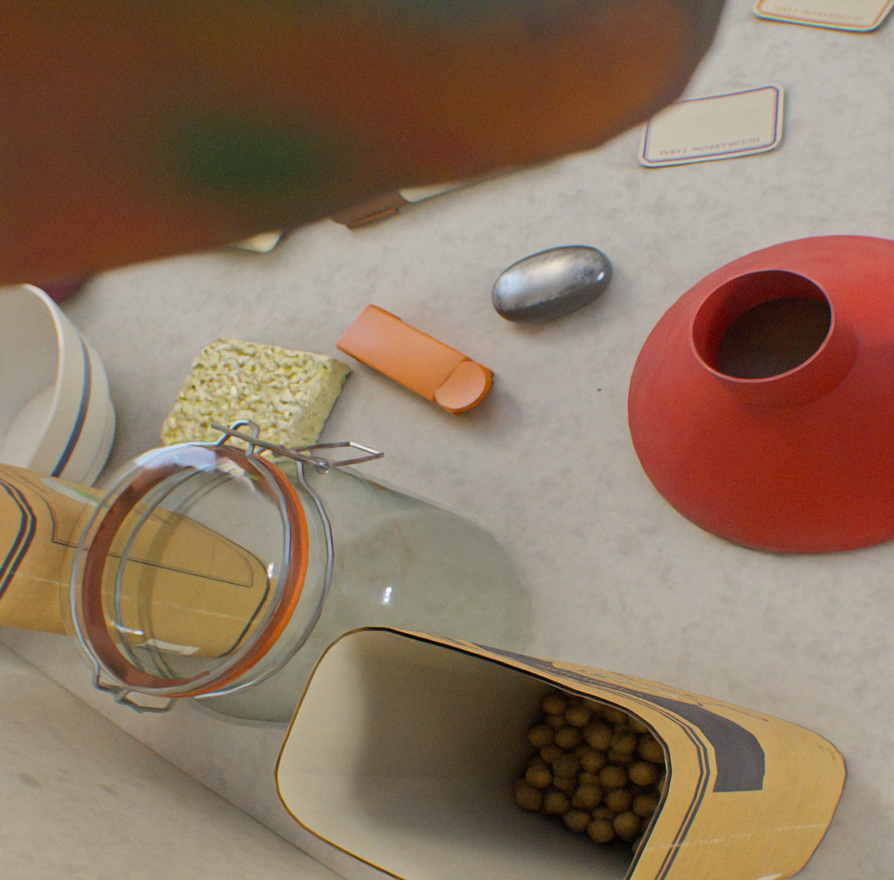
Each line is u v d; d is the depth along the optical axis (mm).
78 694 524
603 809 339
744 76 431
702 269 417
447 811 313
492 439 443
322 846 431
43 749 433
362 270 505
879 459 339
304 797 268
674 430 378
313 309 514
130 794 423
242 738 465
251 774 457
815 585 364
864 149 396
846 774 335
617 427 416
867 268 357
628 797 330
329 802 274
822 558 365
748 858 276
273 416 481
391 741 299
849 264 361
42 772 407
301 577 312
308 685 267
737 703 366
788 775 284
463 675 316
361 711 285
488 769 344
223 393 502
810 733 334
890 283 350
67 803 386
